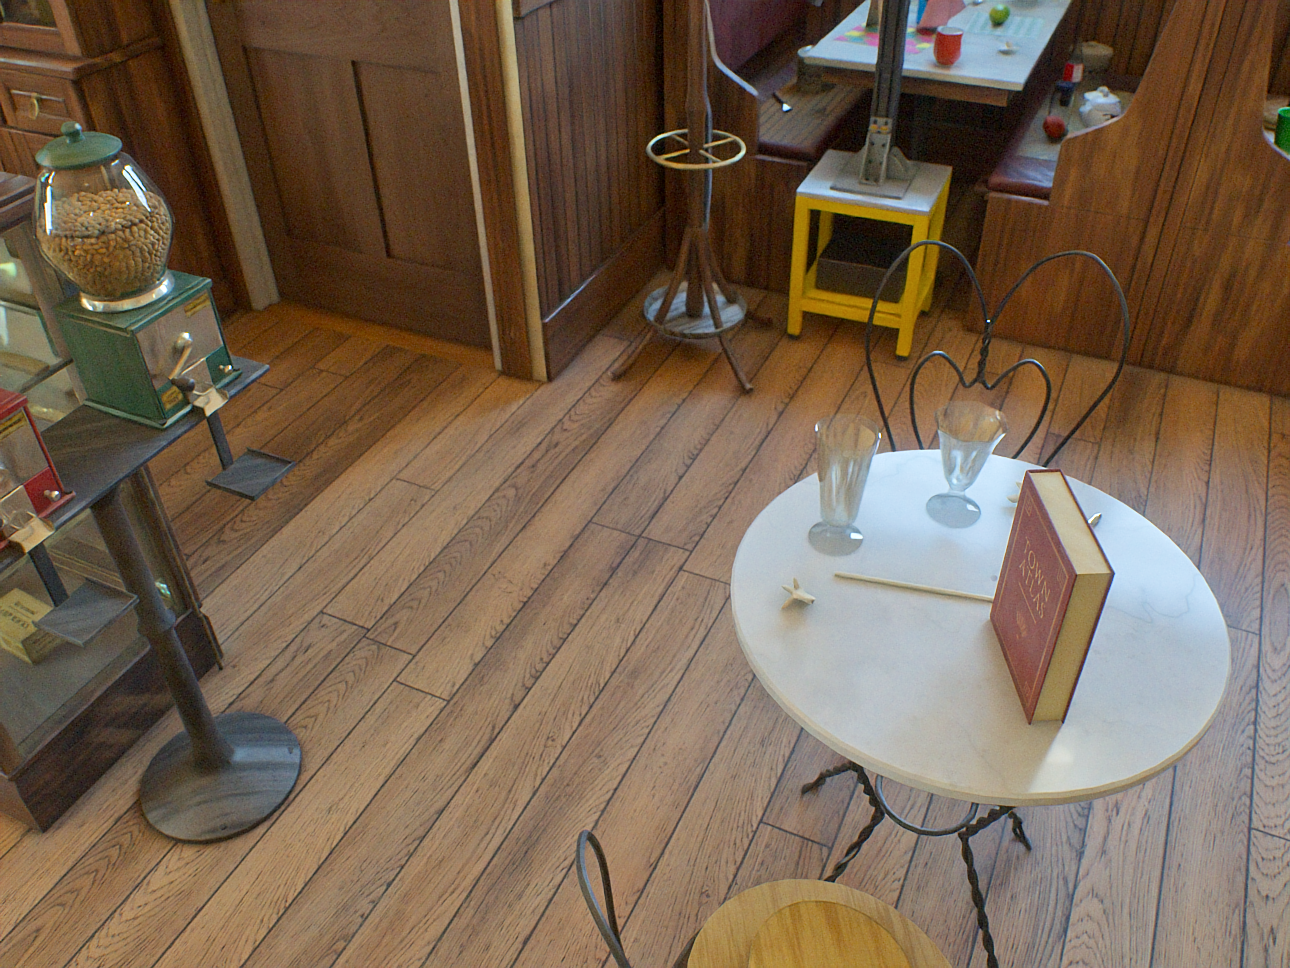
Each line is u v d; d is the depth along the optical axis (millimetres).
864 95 3573
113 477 1539
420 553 2567
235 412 3043
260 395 3108
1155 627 1318
